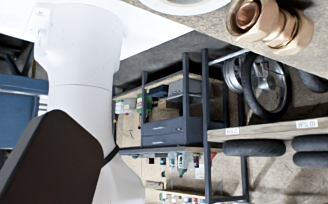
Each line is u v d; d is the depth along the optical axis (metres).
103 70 0.513
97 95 0.497
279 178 2.310
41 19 0.535
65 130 0.076
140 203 0.510
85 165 0.078
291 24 0.154
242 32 0.154
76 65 0.490
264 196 2.395
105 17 0.517
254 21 0.143
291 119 2.291
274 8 0.139
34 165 0.064
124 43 0.660
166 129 2.621
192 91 2.631
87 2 0.494
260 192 2.429
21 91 1.045
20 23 0.572
